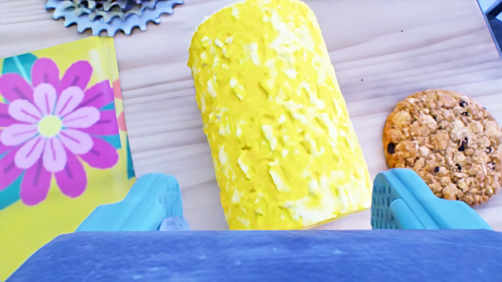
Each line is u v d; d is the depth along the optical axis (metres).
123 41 0.279
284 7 0.192
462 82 0.266
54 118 0.256
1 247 0.229
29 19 0.286
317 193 0.160
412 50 0.275
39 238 0.231
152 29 0.282
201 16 0.286
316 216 0.157
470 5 0.287
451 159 0.234
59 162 0.246
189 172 0.247
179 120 0.259
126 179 0.242
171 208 0.112
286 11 0.191
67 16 0.283
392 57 0.273
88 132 0.253
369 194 0.173
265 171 0.167
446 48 0.275
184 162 0.249
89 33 0.281
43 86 0.264
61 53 0.272
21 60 0.270
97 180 0.242
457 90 0.264
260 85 0.177
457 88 0.265
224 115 0.184
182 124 0.258
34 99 0.261
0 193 0.240
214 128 0.191
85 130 0.253
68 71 0.268
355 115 0.259
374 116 0.259
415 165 0.233
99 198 0.238
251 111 0.175
